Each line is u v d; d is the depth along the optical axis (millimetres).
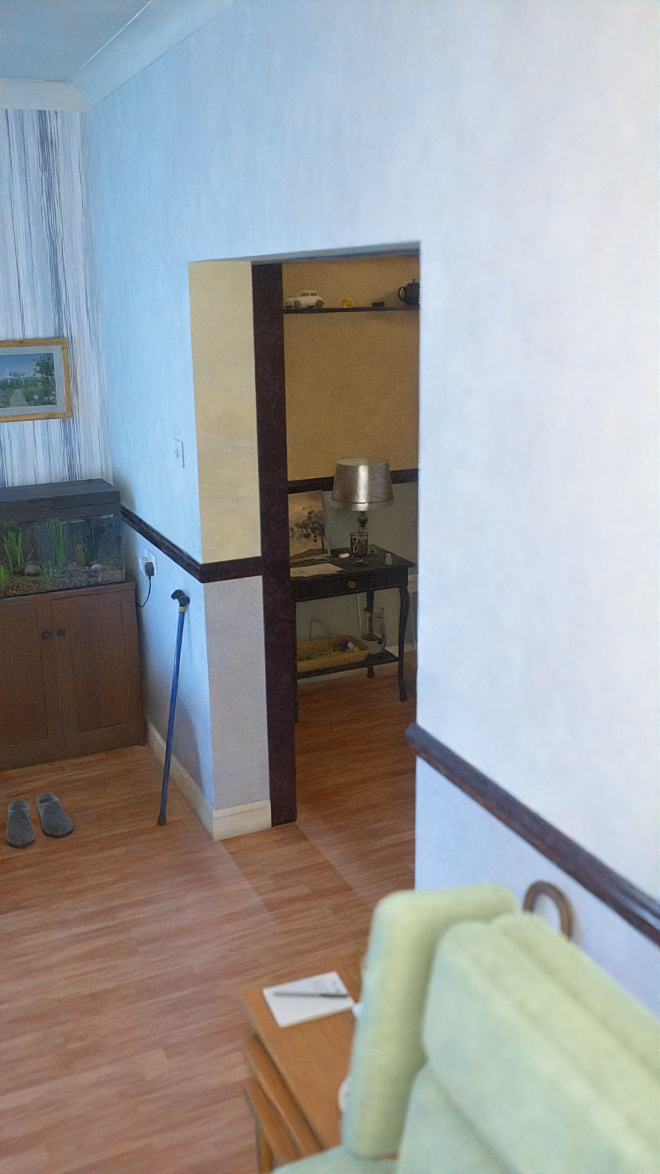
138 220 3458
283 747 3573
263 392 3221
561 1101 992
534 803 1717
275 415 3257
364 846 3501
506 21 1506
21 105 3811
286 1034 1864
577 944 1653
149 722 4261
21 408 4086
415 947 1254
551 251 1486
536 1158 1021
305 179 2214
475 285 1676
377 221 1947
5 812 3764
